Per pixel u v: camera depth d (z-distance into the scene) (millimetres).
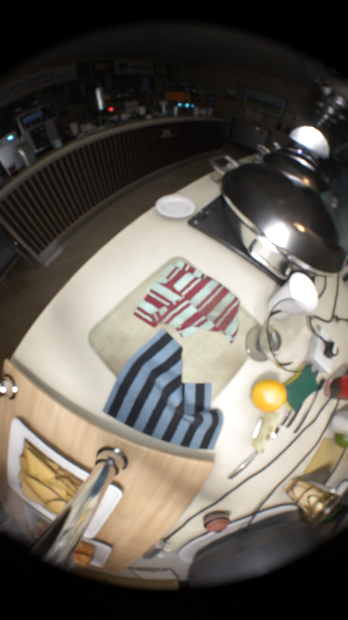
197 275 345
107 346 292
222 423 243
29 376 259
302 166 358
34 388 221
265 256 313
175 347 292
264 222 242
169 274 334
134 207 1606
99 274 348
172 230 397
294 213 211
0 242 952
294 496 105
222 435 237
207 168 2062
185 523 130
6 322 1112
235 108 2023
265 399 212
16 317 1137
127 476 174
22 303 1188
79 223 1458
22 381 222
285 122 1609
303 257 228
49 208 1020
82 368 277
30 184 714
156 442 233
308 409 242
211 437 235
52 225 1165
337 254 206
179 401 227
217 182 505
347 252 239
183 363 285
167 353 290
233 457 216
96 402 256
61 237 1372
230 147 2778
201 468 184
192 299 314
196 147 1861
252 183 243
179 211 416
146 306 320
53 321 307
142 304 321
